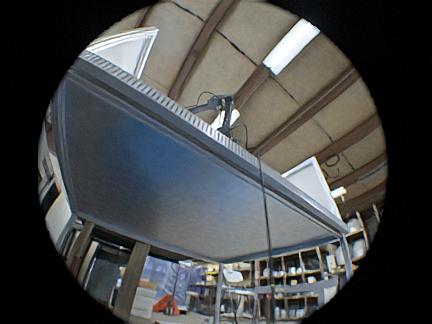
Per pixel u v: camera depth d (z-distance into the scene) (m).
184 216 0.797
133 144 0.461
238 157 0.423
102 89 0.307
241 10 1.637
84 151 0.512
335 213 0.856
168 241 1.188
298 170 1.278
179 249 1.317
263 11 1.582
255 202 0.618
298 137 2.718
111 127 0.420
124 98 0.338
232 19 1.737
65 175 0.599
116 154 0.503
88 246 1.825
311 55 1.823
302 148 2.852
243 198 0.607
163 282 3.780
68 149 0.514
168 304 3.169
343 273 1.839
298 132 2.659
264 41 1.851
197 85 2.433
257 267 5.189
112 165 0.551
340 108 2.175
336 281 2.061
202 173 0.523
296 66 1.978
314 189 1.078
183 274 4.174
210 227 0.865
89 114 0.393
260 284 4.881
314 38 1.660
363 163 2.765
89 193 0.757
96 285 1.923
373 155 2.558
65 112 0.392
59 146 0.461
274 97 2.338
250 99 2.442
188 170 0.520
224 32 1.874
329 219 0.624
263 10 1.573
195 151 0.413
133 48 0.651
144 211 0.816
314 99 2.264
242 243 1.012
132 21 1.879
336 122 2.341
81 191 0.757
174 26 1.885
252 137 2.896
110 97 0.319
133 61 0.742
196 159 0.477
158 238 1.165
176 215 0.800
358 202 3.384
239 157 0.423
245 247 1.072
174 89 2.434
